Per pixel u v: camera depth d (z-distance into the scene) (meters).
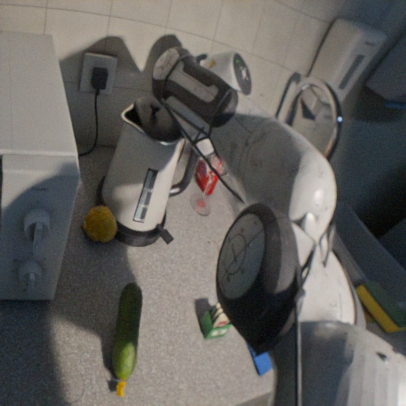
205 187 0.883
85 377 0.604
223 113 0.422
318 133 0.935
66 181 0.505
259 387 0.570
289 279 0.233
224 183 0.482
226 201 0.884
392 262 0.943
